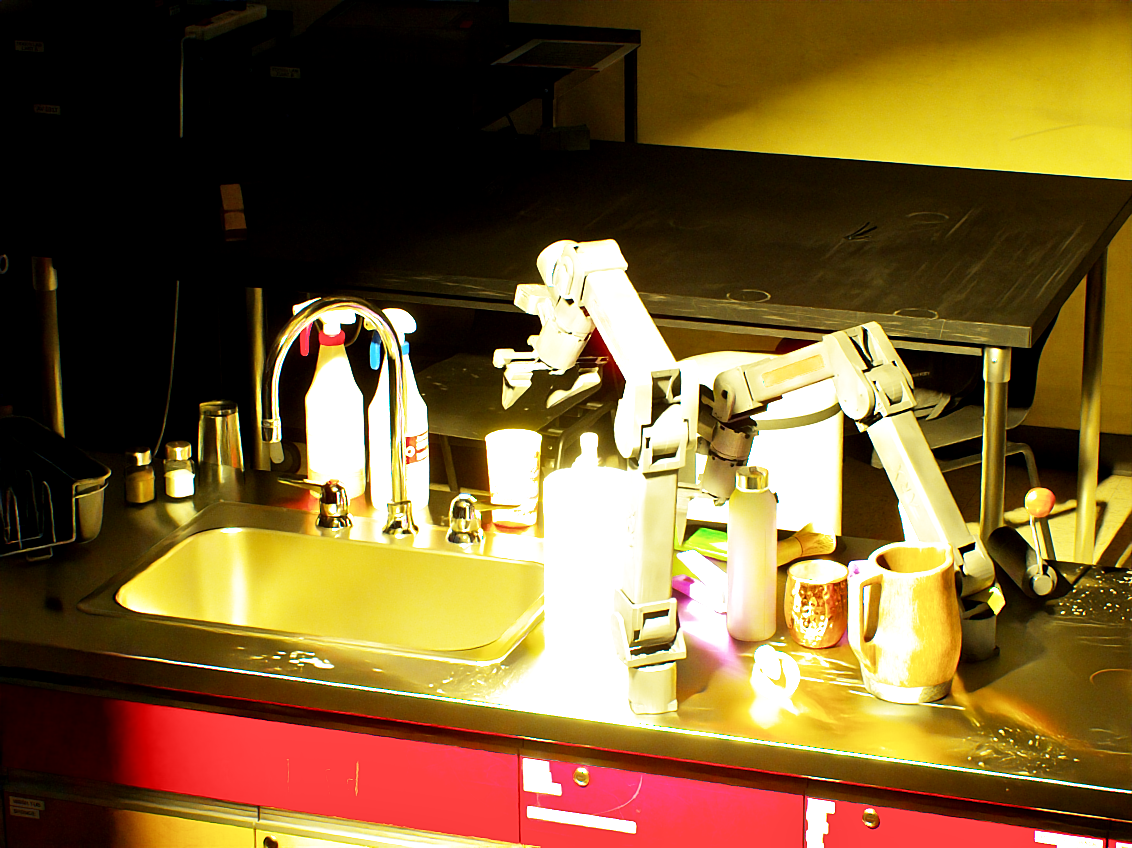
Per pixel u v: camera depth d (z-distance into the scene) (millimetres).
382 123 7333
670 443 3911
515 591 4552
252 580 4691
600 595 4141
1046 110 7415
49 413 6453
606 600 4145
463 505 4589
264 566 4679
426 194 6571
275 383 4435
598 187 6613
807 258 6087
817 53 7558
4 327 7708
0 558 4569
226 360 7571
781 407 5941
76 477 4619
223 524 4689
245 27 7534
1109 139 7386
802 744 3940
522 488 4648
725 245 6180
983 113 7467
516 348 6976
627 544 3991
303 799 4229
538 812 4114
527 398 6755
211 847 4302
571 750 4089
